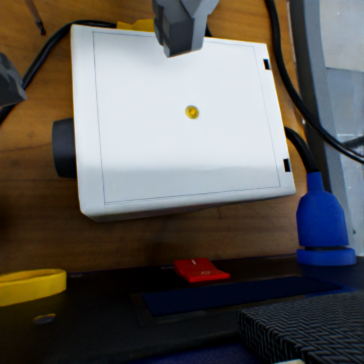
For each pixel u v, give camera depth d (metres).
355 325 0.057
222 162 0.152
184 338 0.067
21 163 0.216
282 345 0.051
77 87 0.137
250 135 0.161
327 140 0.282
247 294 0.102
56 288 0.124
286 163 0.167
